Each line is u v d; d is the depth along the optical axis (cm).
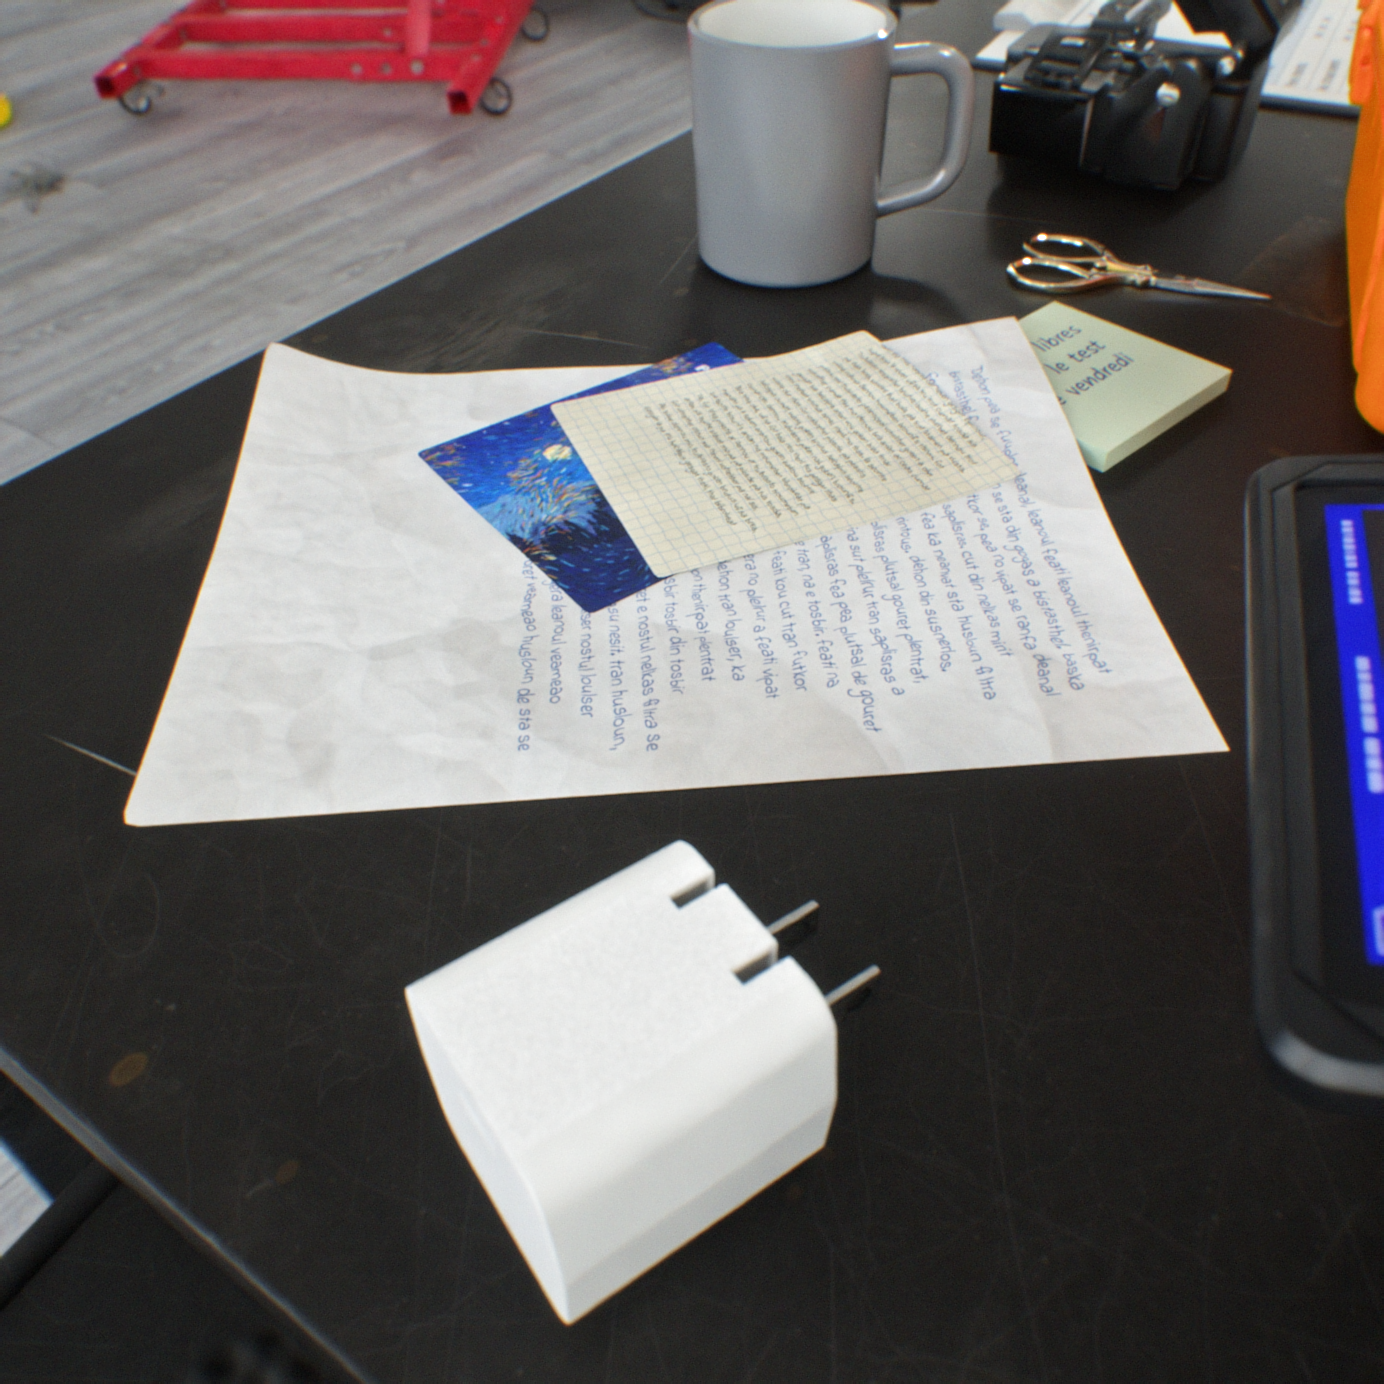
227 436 43.9
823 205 48.7
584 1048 20.0
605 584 37.1
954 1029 26.1
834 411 43.8
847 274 51.5
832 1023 20.7
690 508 39.7
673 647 35.0
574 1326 21.9
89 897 29.1
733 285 51.7
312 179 256.9
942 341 46.0
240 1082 25.5
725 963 21.1
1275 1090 24.9
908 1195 23.5
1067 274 51.7
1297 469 24.6
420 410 44.6
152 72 279.2
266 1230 23.3
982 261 52.8
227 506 40.1
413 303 51.1
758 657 34.6
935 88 68.9
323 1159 24.3
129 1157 24.4
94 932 28.4
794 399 44.5
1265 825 18.3
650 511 39.7
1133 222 55.3
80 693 34.3
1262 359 46.2
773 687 33.7
